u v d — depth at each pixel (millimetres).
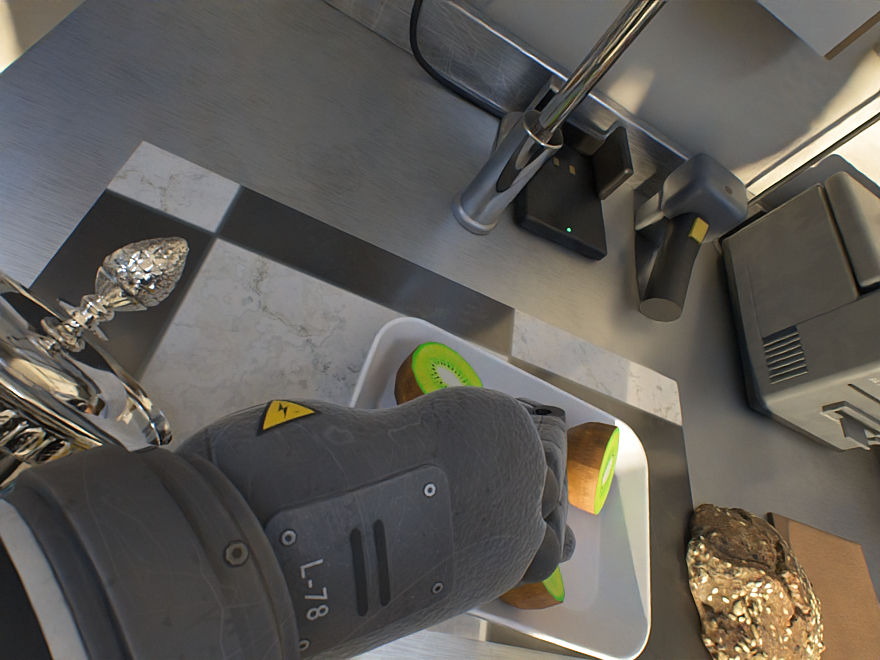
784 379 434
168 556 66
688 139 506
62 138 265
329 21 420
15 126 256
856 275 417
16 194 242
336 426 101
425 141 410
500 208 369
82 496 68
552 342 371
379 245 337
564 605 276
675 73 452
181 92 315
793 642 308
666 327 457
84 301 151
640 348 424
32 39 522
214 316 258
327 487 95
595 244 434
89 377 141
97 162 268
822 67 430
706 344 477
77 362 141
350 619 99
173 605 63
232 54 350
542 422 162
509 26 440
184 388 236
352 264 315
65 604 60
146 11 331
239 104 333
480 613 230
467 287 355
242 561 74
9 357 123
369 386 262
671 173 520
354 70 407
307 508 92
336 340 286
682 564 335
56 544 64
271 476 92
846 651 372
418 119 419
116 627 60
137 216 262
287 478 93
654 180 531
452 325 332
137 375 229
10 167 246
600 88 475
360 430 103
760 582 314
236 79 342
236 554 74
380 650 229
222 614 66
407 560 103
